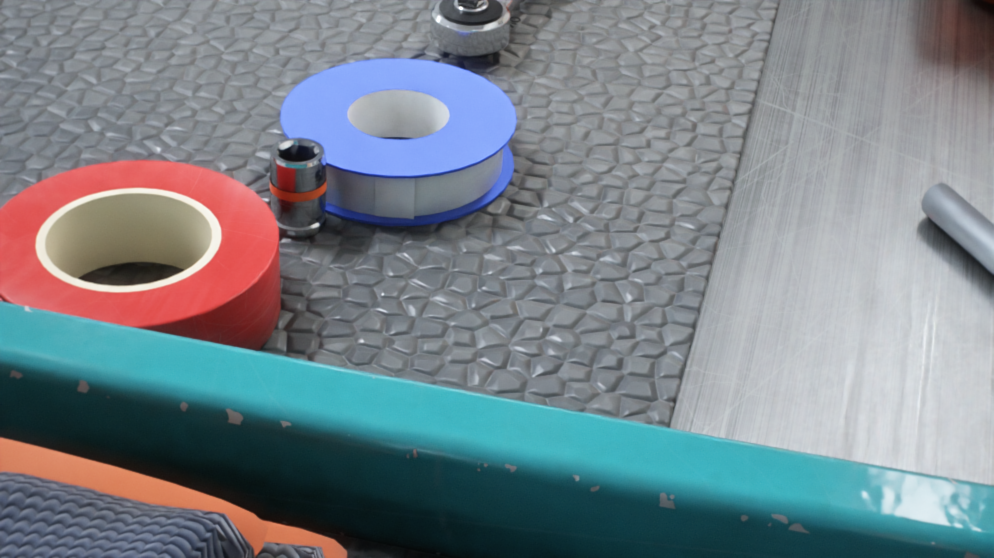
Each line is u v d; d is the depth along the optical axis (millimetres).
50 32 539
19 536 211
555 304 437
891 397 418
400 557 244
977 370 428
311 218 453
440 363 416
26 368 250
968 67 555
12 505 216
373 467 243
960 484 236
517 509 241
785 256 464
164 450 251
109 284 435
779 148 508
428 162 459
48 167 477
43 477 221
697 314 437
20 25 543
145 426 249
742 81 532
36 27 542
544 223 466
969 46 566
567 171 487
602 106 516
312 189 448
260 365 251
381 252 452
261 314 412
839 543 232
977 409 416
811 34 566
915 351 433
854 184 494
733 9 571
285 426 243
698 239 463
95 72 520
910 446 404
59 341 253
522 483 239
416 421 242
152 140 490
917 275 460
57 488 219
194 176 440
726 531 235
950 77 548
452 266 448
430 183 460
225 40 539
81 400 249
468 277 445
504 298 438
